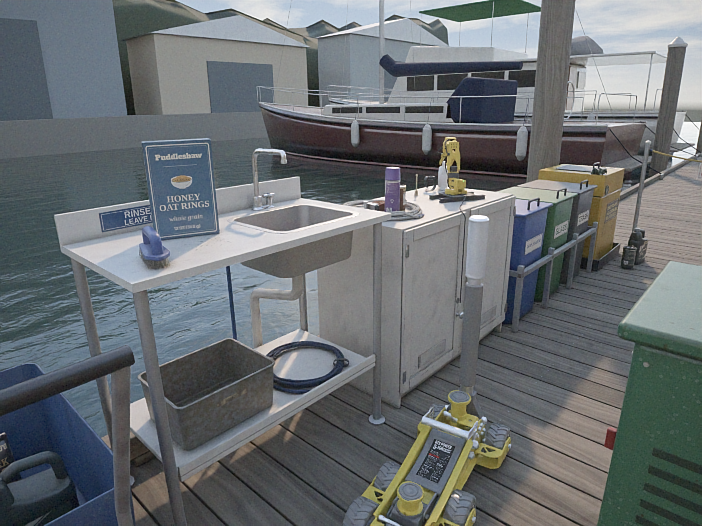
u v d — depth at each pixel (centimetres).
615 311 296.5
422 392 216.6
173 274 112.3
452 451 155.6
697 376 57.5
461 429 153.9
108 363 61.1
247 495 159.6
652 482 64.2
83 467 117.0
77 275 139.1
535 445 180.7
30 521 96.3
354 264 202.4
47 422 136.8
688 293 69.9
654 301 67.4
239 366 172.1
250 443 185.0
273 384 170.2
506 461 172.8
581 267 375.5
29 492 98.4
